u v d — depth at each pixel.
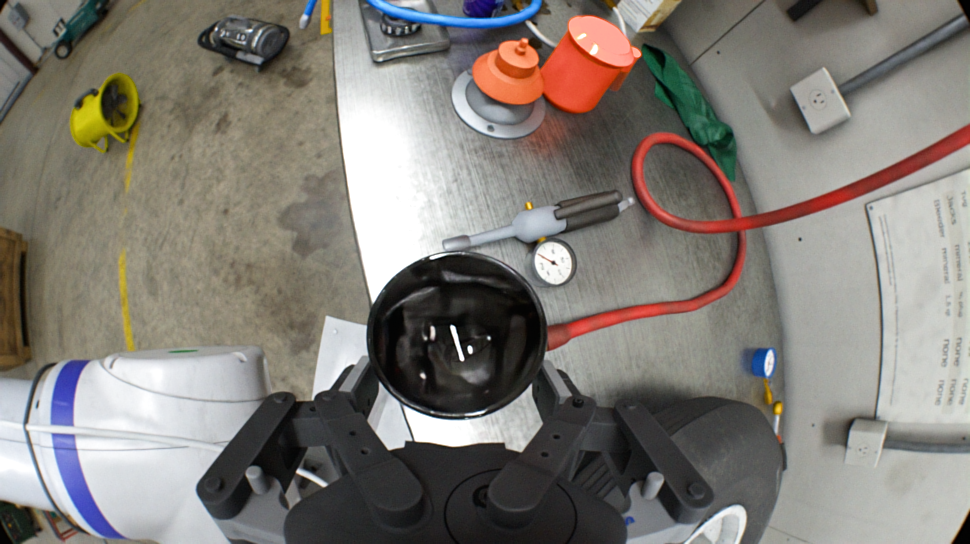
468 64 0.363
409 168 0.326
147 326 0.896
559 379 0.127
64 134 0.703
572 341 0.335
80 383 0.074
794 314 0.405
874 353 0.218
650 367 0.352
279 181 1.148
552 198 0.356
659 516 0.056
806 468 0.329
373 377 0.136
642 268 0.369
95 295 0.796
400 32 0.342
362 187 0.313
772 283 0.441
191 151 1.056
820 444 0.308
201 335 0.976
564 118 0.379
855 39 0.127
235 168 1.107
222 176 1.087
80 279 0.759
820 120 0.247
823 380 0.330
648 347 0.355
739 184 0.453
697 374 0.368
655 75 0.434
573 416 0.098
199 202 1.046
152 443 0.097
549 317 0.334
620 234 0.369
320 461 0.344
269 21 1.231
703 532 0.230
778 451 0.231
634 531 0.053
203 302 1.000
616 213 0.335
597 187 0.372
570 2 0.438
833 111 0.217
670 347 0.363
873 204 0.206
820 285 0.341
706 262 0.399
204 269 1.020
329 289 1.138
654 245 0.379
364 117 0.324
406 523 0.051
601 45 0.264
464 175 0.338
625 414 0.097
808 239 0.356
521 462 0.069
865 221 0.230
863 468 0.178
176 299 0.963
